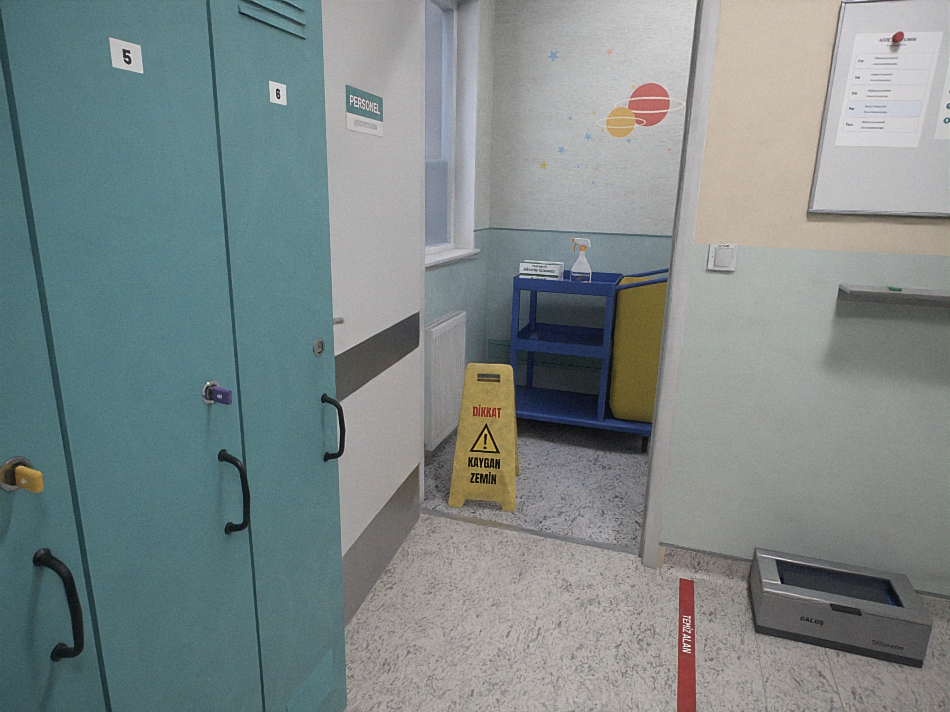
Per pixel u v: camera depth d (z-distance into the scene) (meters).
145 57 0.771
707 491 2.185
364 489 1.988
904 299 1.852
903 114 1.738
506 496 2.686
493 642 1.911
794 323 1.967
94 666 0.794
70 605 0.704
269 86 0.999
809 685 1.774
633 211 3.509
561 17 3.385
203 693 1.001
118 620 0.822
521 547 2.422
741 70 1.847
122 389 0.790
